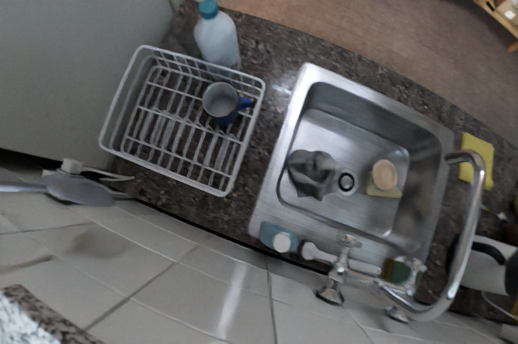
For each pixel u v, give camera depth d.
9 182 0.128
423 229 0.667
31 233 0.221
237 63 0.632
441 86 1.596
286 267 0.605
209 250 0.498
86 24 0.424
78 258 0.231
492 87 1.604
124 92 0.661
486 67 1.613
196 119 0.677
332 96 0.740
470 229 0.252
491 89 1.602
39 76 0.362
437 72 1.602
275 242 0.444
